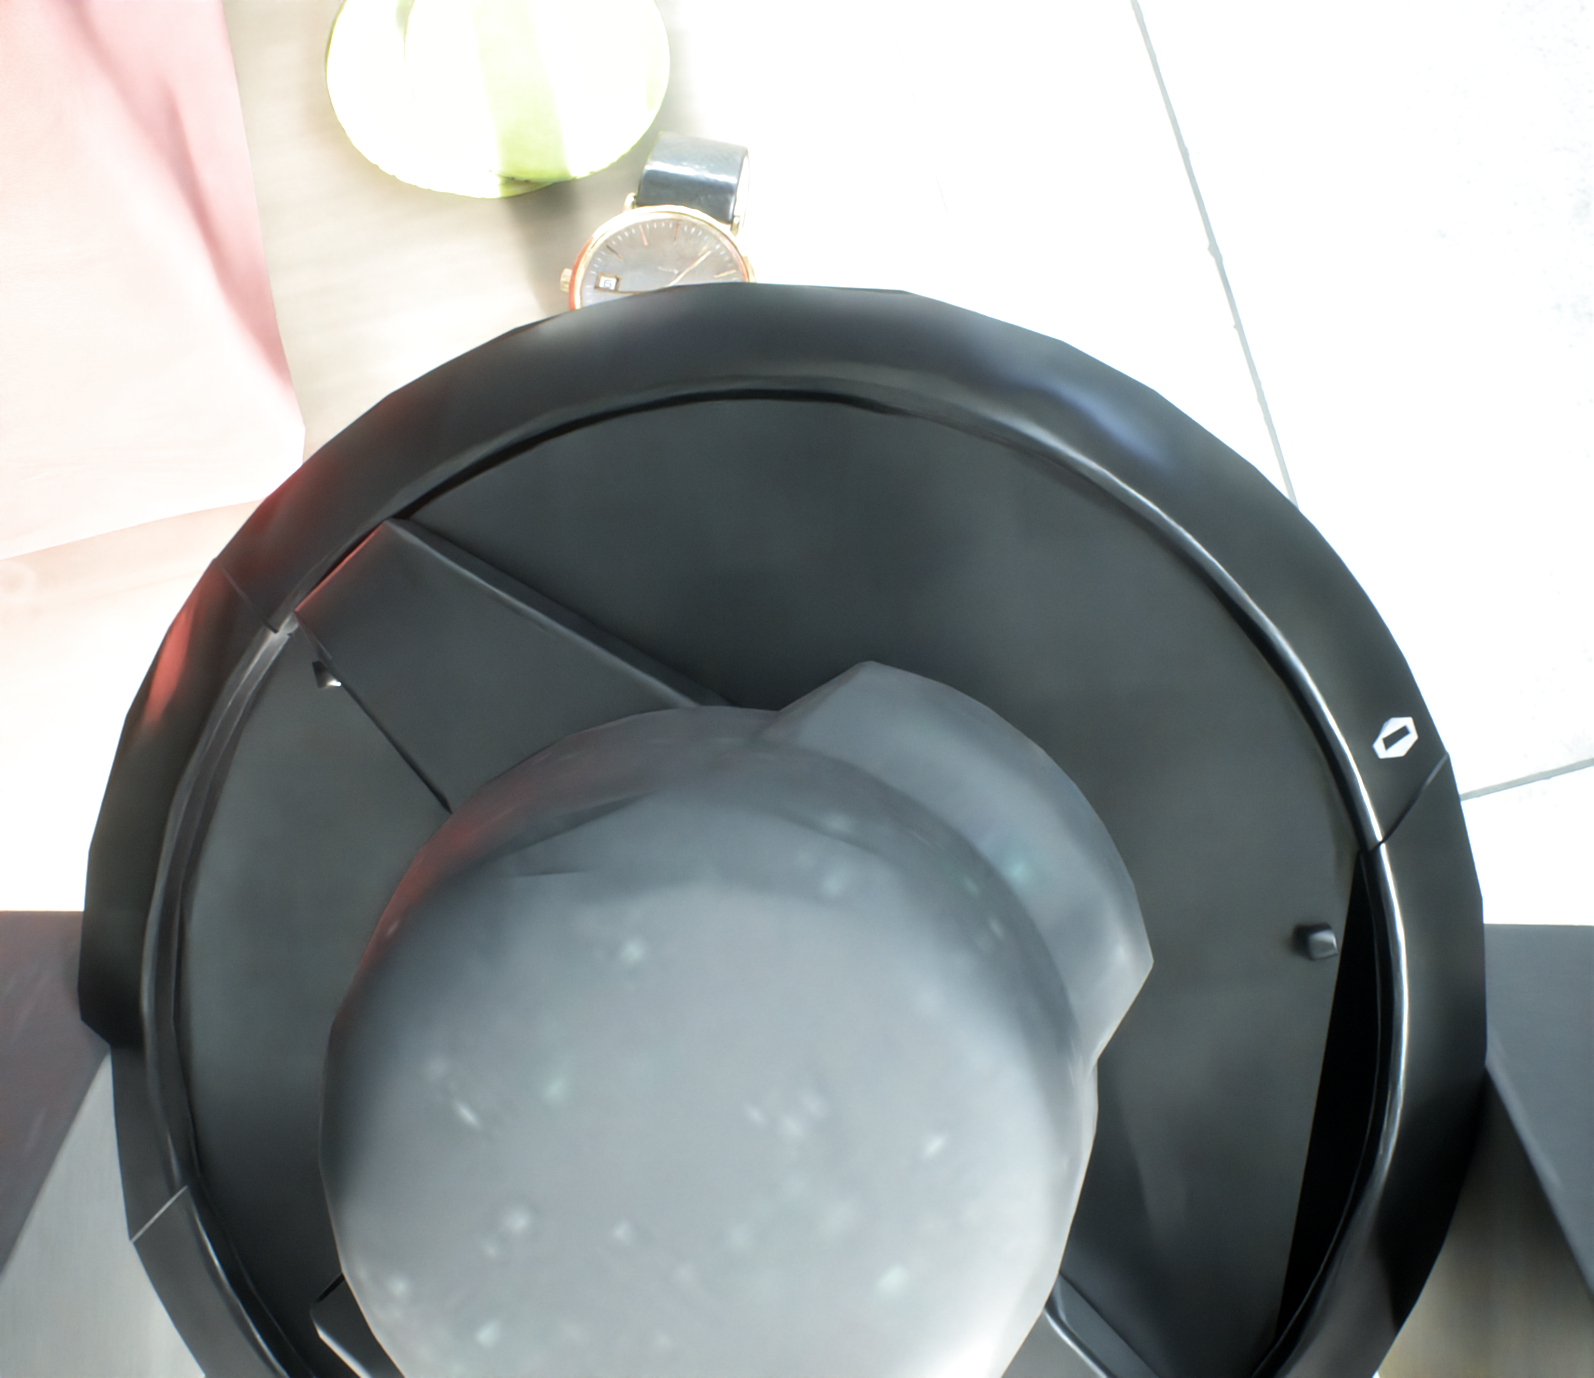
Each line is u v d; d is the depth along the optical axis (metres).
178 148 0.357
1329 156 1.328
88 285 0.315
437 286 0.449
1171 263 1.310
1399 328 1.306
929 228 0.454
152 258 0.317
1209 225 1.316
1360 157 1.329
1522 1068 0.095
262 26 0.460
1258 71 1.339
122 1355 0.097
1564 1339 0.083
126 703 0.429
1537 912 1.235
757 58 0.461
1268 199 1.321
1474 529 1.281
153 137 0.325
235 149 0.428
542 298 0.449
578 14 0.436
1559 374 1.303
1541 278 1.316
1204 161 1.325
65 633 0.431
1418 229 1.320
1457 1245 0.098
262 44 0.459
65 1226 0.089
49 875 0.421
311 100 0.457
